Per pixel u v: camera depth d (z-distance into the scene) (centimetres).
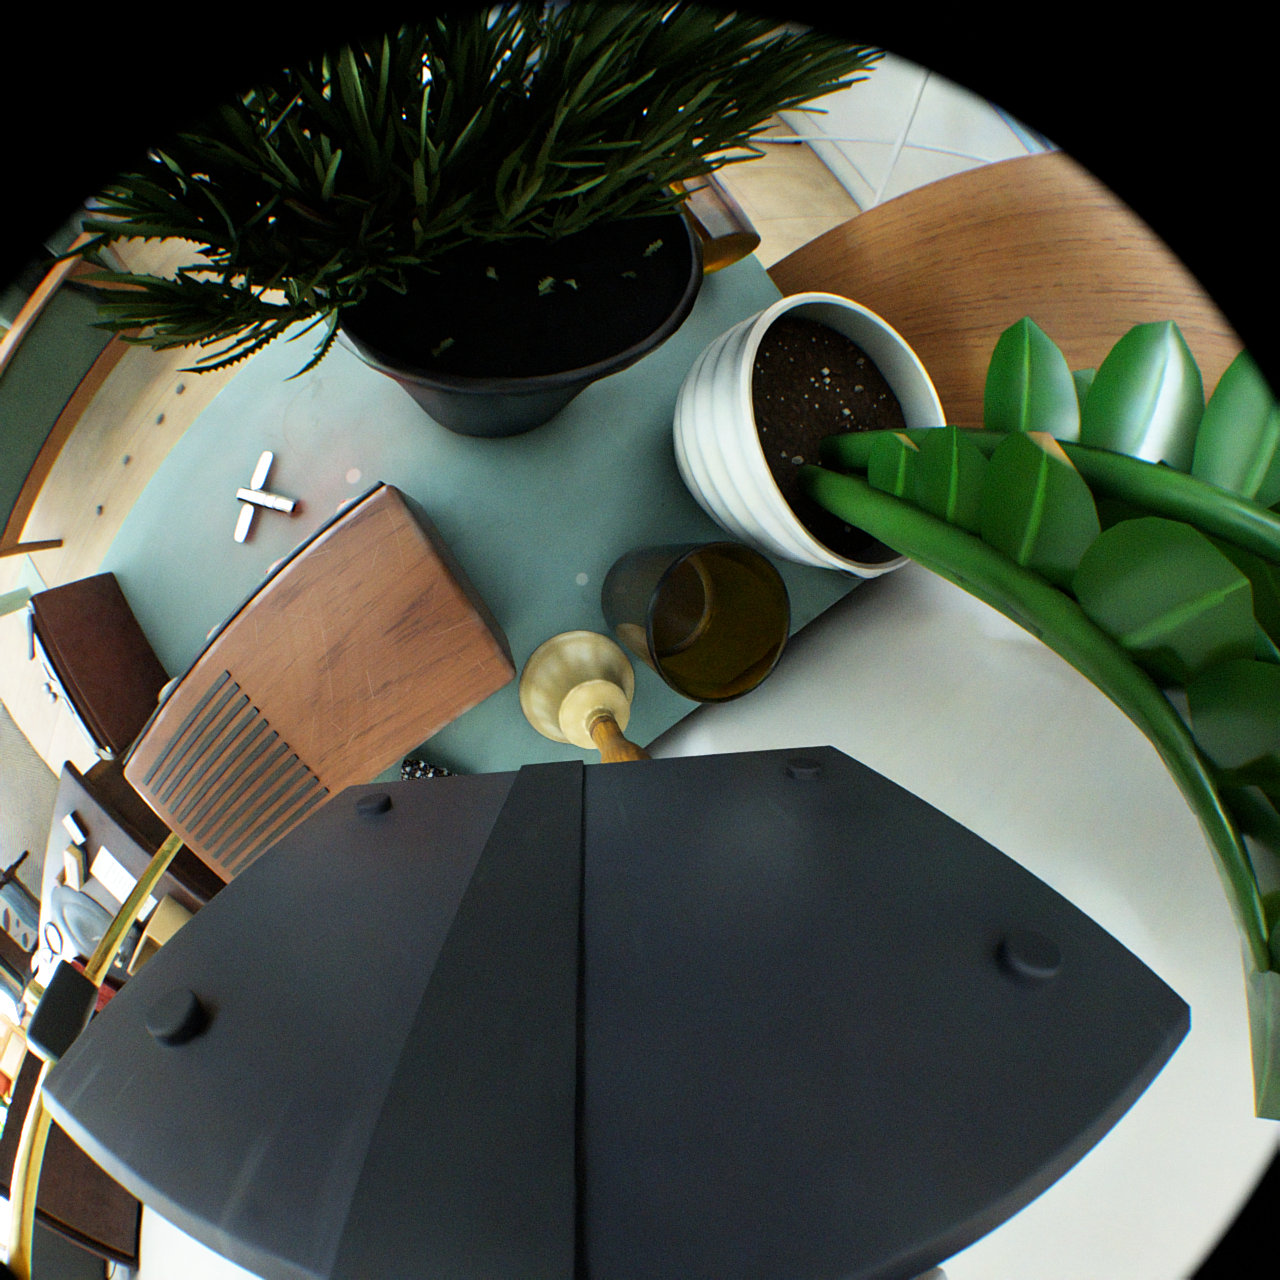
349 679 18.0
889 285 12.9
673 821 5.4
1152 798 9.6
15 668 49.0
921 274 10.2
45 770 67.7
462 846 5.2
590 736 24.3
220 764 17.6
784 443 16.1
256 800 19.1
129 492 51.2
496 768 31.9
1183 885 6.7
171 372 39.5
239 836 19.7
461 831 5.6
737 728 32.1
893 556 18.0
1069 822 12.8
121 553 15.3
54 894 39.4
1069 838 12.5
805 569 30.3
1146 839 9.2
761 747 29.3
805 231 53.8
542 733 31.0
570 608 27.7
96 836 40.5
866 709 25.6
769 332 12.8
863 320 11.1
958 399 16.8
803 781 6.3
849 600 34.2
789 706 30.2
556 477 23.3
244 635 15.3
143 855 45.5
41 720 61.7
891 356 12.8
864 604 32.6
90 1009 15.2
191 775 17.2
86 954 47.5
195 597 19.4
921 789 19.7
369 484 20.4
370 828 5.8
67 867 36.9
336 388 16.4
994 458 5.4
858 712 25.8
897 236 8.6
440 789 7.2
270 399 15.1
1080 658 5.1
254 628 15.4
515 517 24.0
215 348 42.3
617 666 28.8
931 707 22.3
